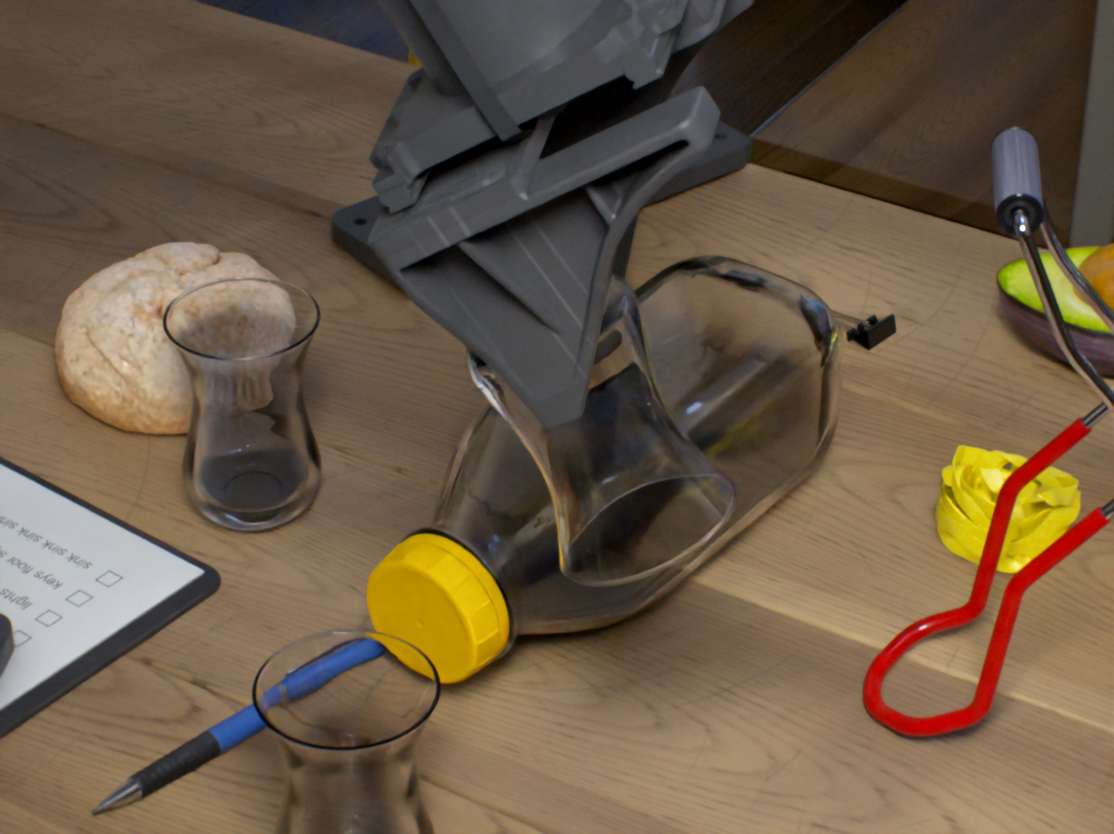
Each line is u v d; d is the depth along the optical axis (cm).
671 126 74.5
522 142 77.9
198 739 101.3
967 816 99.5
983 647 107.2
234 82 144.3
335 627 108.1
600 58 75.4
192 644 107.2
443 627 100.9
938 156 276.6
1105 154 259.7
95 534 112.1
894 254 130.7
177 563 110.6
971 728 103.4
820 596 109.8
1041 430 119.1
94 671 105.5
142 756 102.0
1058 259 97.6
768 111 311.5
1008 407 120.5
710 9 78.4
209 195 134.9
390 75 145.0
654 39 75.8
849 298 127.6
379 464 117.1
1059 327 92.2
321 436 118.5
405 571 100.7
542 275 80.0
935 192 271.5
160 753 102.1
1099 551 112.2
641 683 105.4
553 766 101.6
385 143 78.6
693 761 101.9
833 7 332.5
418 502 114.7
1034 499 110.6
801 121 282.3
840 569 111.2
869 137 279.6
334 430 118.9
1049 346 121.1
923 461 117.2
